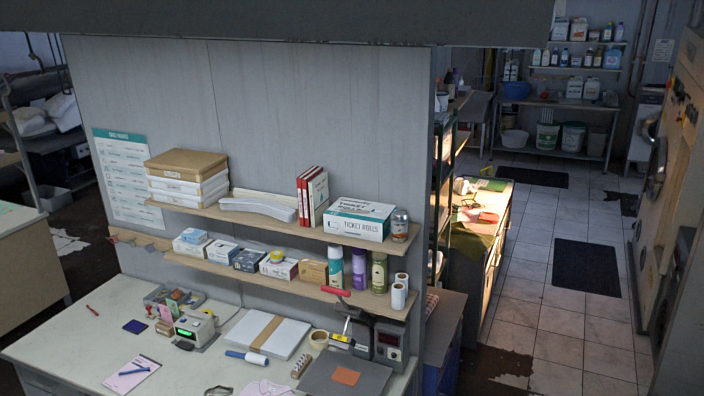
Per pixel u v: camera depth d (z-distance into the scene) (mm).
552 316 3970
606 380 3354
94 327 2603
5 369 3609
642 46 6316
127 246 2929
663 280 3513
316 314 2511
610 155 6979
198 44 2152
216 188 2285
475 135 7819
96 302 2800
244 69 2107
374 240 1927
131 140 2553
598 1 6317
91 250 5137
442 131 2624
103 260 4939
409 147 1938
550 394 3259
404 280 2097
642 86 6229
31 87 5935
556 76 6848
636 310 3912
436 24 489
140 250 2893
